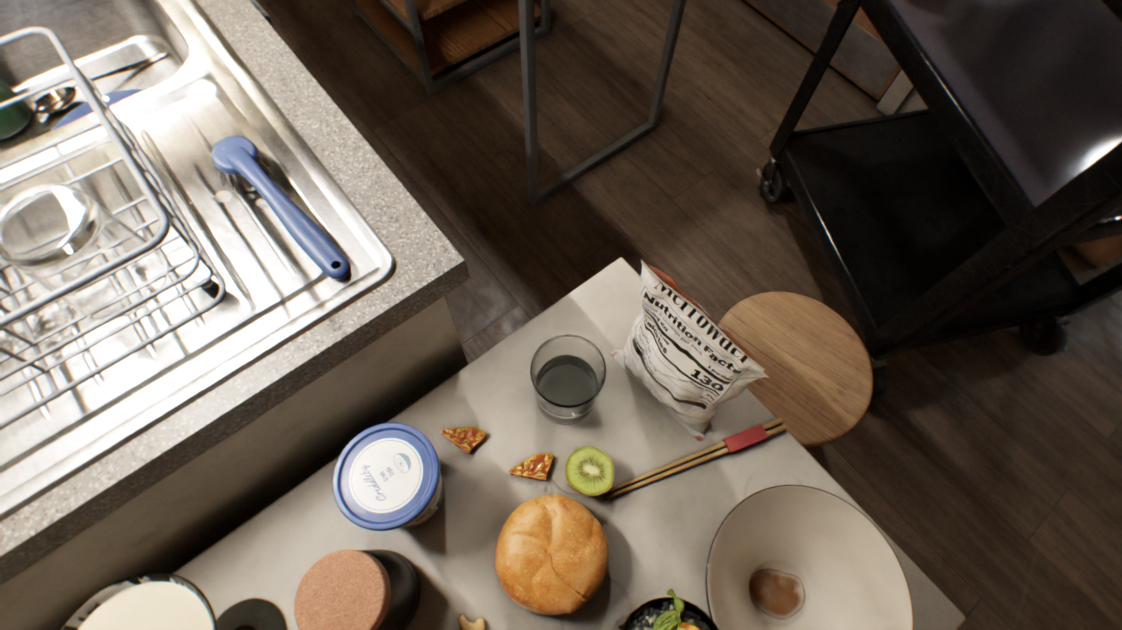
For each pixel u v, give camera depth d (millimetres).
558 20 2040
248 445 548
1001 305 1383
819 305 1075
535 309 1545
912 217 1487
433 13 1672
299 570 587
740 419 675
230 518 637
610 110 1865
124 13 843
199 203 578
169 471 494
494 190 1709
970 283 1043
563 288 1576
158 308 500
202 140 609
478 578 591
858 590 557
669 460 651
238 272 546
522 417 665
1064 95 1029
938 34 1087
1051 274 1427
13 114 771
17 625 516
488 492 628
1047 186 936
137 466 463
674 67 1961
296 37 1951
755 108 1894
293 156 600
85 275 398
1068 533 1349
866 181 1533
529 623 575
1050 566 1316
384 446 536
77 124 607
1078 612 1277
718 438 664
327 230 563
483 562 598
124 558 552
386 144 1768
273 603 574
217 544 595
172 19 680
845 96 1935
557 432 659
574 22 2039
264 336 512
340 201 576
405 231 569
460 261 557
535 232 1651
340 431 658
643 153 1793
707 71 1960
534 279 1585
